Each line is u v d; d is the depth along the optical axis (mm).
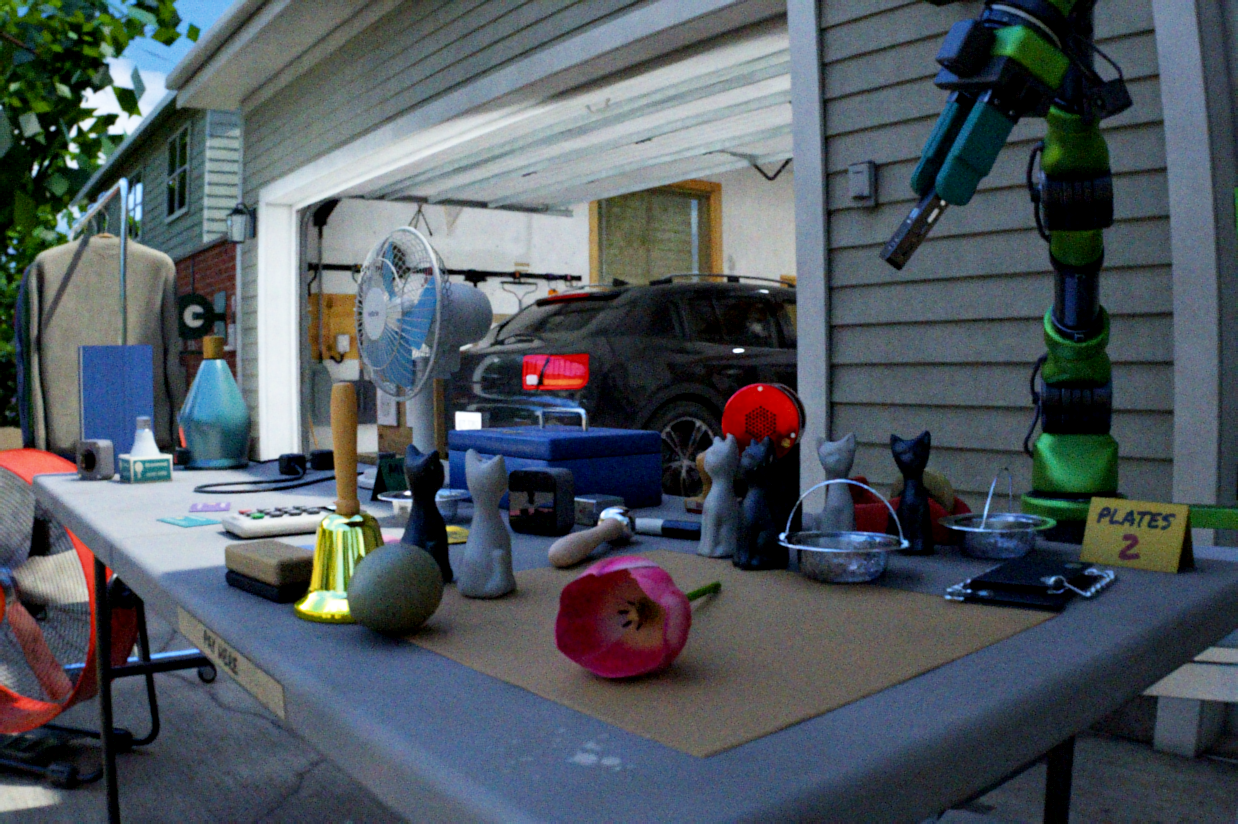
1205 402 2082
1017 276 2509
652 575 563
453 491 1229
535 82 4175
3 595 2017
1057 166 884
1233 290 2121
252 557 777
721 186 10228
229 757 2286
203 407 1819
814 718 493
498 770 432
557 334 6290
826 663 588
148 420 1626
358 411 7830
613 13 3781
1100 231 944
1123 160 2242
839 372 2998
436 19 4892
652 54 3800
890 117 2789
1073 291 1003
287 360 7015
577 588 584
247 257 7283
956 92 710
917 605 725
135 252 3007
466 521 1193
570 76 4090
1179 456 2137
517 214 8764
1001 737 487
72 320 2886
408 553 662
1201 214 2065
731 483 955
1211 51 2074
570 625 590
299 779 2179
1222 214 2076
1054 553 906
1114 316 2297
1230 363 2107
